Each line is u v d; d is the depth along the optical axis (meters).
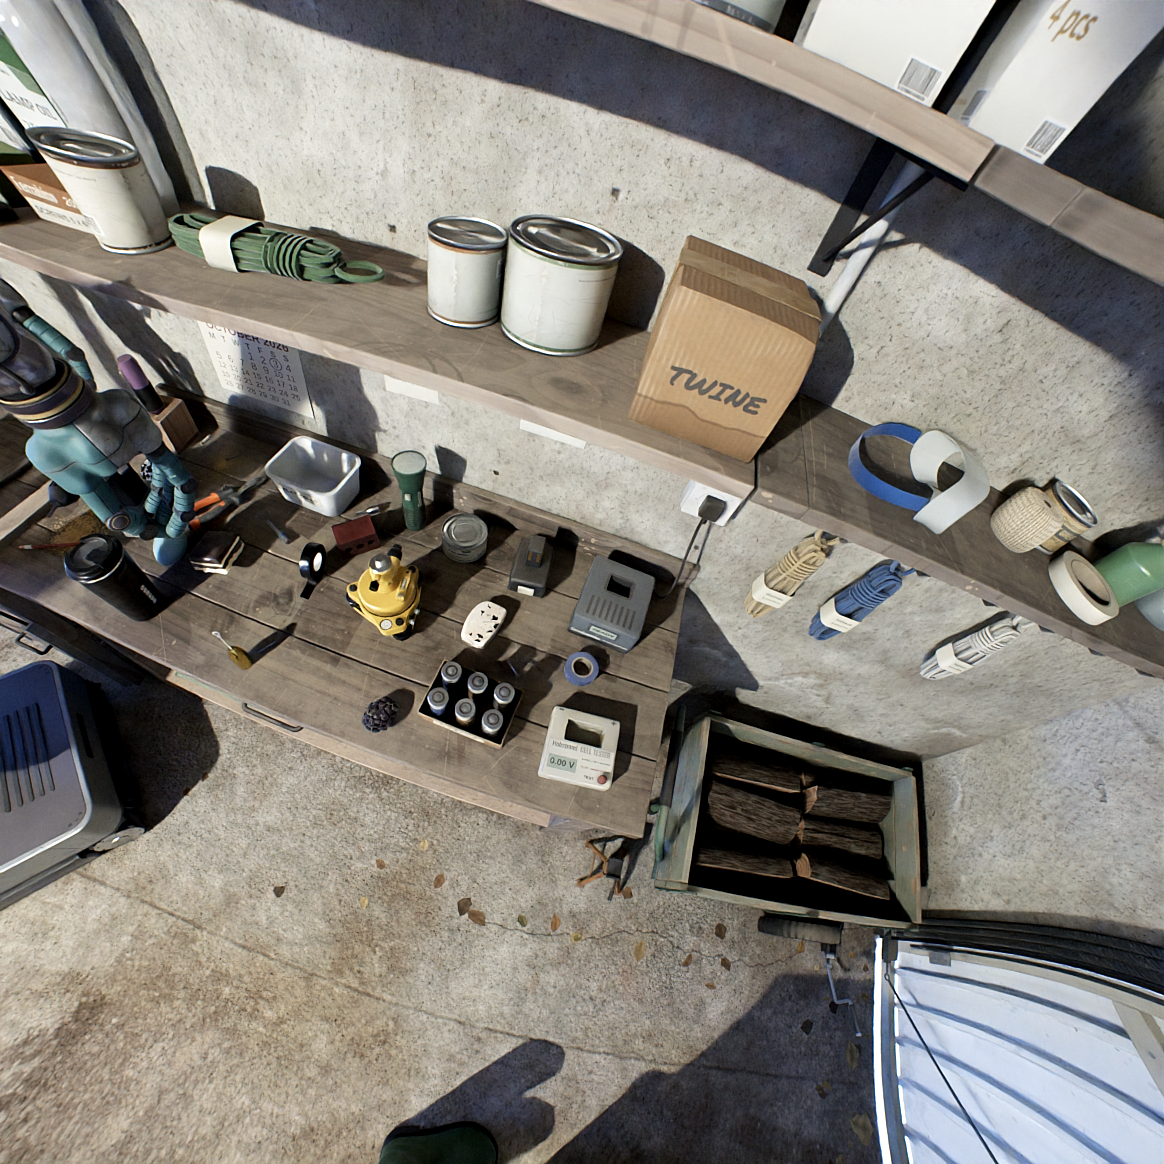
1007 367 0.503
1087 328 0.438
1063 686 0.984
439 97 0.433
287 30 0.405
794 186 0.431
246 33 0.413
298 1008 0.988
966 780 1.328
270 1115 0.864
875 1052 1.188
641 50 0.369
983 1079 0.949
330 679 0.747
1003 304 0.452
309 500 0.871
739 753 1.404
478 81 0.415
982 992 1.019
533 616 0.902
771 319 0.374
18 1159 0.789
